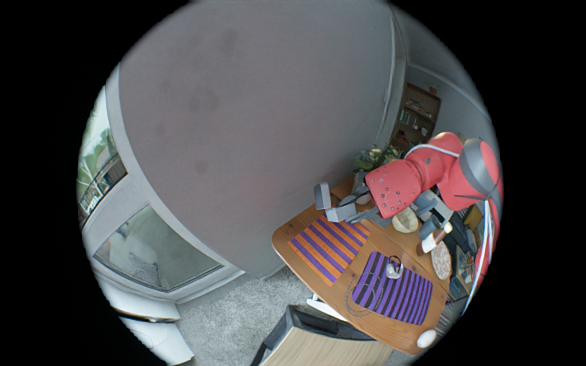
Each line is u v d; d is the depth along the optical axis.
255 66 0.100
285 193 0.312
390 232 0.329
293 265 0.274
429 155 0.119
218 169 0.160
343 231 0.345
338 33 0.094
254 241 0.349
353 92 0.249
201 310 0.466
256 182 0.227
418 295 0.128
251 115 0.146
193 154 0.122
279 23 0.056
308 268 0.268
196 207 0.162
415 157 0.146
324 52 0.126
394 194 0.169
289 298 0.679
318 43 0.107
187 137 0.104
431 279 0.143
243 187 0.212
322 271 0.259
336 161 0.411
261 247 0.407
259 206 0.272
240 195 0.217
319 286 0.231
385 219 0.182
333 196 0.457
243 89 0.114
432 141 0.122
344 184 0.514
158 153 0.084
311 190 0.403
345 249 0.301
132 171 0.122
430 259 0.204
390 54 0.215
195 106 0.090
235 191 0.204
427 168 0.122
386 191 0.180
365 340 0.113
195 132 0.109
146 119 0.052
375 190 0.195
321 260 0.281
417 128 1.083
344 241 0.320
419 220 1.140
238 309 0.565
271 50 0.091
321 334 0.172
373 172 0.205
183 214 0.149
